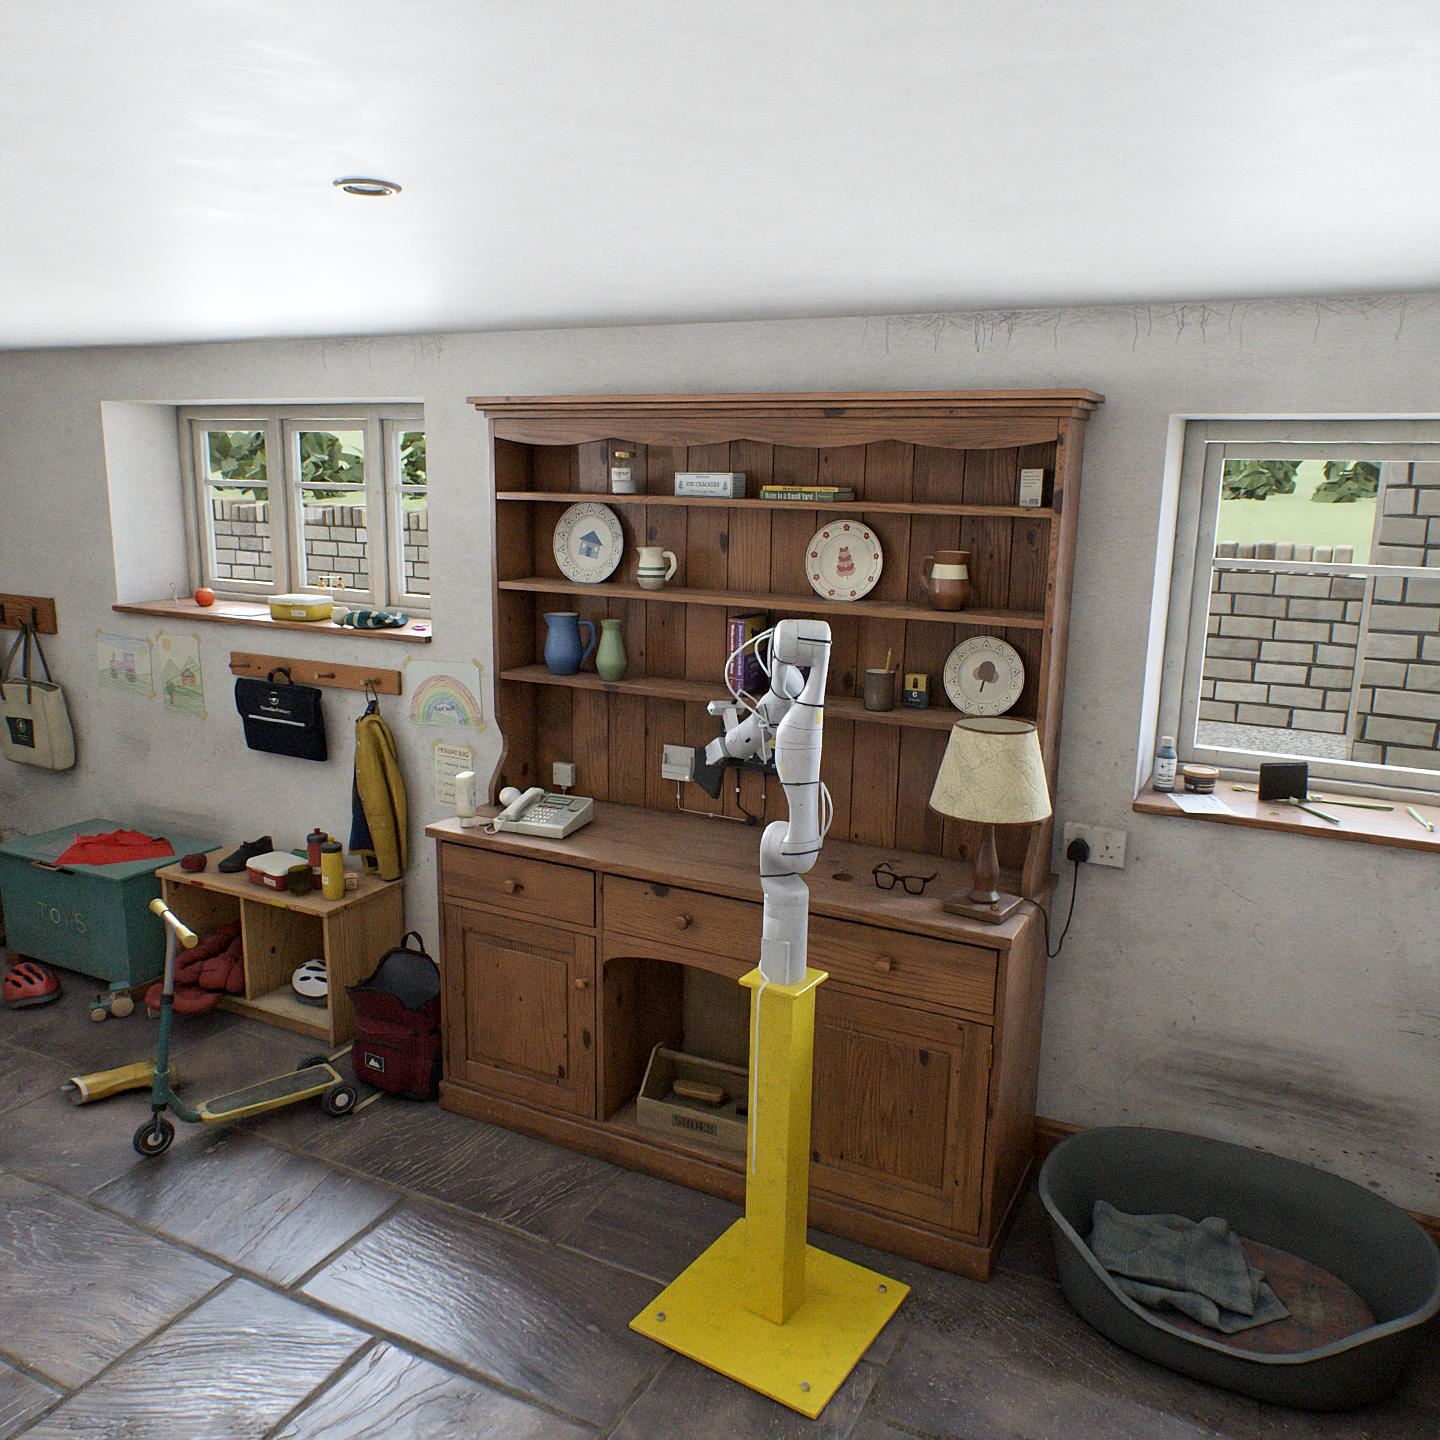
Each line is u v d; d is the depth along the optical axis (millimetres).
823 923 2819
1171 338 2699
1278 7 981
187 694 4406
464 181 1640
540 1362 2518
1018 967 2738
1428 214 1738
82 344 4145
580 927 3159
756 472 3179
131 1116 3428
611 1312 2669
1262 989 2855
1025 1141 3063
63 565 4605
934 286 2499
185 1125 3387
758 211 1798
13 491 4665
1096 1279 2567
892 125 1337
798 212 1800
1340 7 979
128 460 4472
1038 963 2954
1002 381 2884
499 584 3409
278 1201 3049
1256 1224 2886
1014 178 1568
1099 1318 2596
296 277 2532
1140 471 2777
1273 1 969
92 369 4338
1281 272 2253
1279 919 2810
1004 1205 2904
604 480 3396
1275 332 2603
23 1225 2933
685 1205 3059
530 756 3645
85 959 4216
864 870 3009
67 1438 2300
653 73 1174
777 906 2448
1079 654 2914
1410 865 2664
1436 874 2644
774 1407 2409
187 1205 3024
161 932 4211
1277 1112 2889
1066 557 2764
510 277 2480
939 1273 2823
